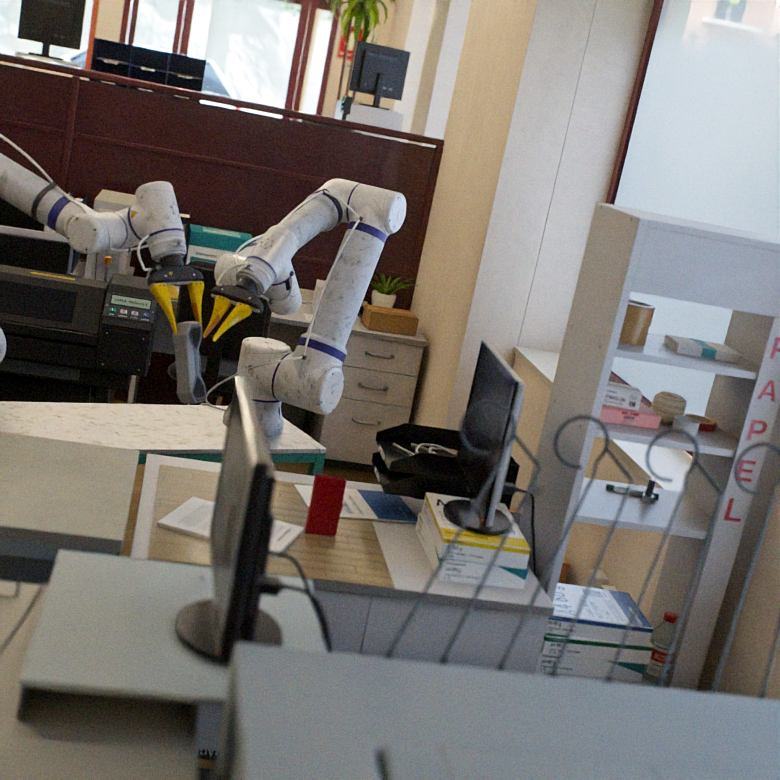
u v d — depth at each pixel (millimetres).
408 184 6269
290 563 2667
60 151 5968
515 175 5015
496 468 1931
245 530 1580
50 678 1632
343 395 5779
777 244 2720
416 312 6277
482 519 2678
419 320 6169
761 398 2814
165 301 3008
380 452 3172
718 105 4176
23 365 4252
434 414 5514
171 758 1625
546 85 4927
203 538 2703
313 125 6112
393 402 5826
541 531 2987
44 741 1605
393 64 7635
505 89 5117
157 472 3078
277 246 3221
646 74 4910
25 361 4250
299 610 1992
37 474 2764
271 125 6082
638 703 1641
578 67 4926
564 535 1867
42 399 4481
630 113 4969
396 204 3705
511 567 2767
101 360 4249
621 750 1506
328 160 6173
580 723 1554
